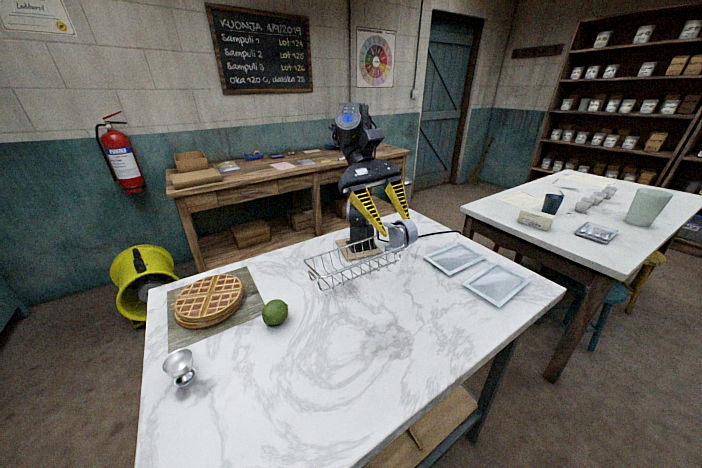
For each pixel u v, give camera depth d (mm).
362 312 731
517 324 690
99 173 1918
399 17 2679
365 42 2590
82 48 1660
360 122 572
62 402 1409
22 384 1498
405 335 663
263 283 837
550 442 1234
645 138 2819
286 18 2154
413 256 963
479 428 1177
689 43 2404
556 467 1158
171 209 2251
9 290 1810
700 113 2313
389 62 2814
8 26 1496
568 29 3118
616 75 2881
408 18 2735
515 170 3993
